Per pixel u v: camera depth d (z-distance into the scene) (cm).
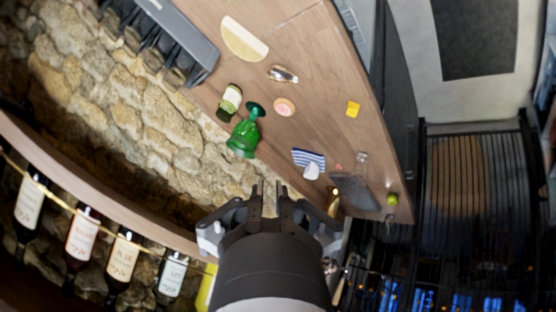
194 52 54.3
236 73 67.1
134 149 63.6
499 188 174.5
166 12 47.8
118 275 41.8
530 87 76.9
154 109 66.4
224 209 18.4
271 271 9.1
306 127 78.2
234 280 9.1
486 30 78.2
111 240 55.9
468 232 316.7
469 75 107.5
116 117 58.4
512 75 83.6
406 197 93.1
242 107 84.0
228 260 10.8
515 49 70.8
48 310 25.4
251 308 7.4
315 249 14.4
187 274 75.2
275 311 7.2
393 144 74.6
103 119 54.2
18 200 24.4
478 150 141.1
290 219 16.7
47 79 39.1
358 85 51.5
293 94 65.4
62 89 43.5
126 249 44.3
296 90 63.3
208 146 85.7
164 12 47.4
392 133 74.0
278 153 106.5
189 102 78.3
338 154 85.3
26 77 33.6
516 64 76.5
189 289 73.1
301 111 71.2
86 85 50.8
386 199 96.0
